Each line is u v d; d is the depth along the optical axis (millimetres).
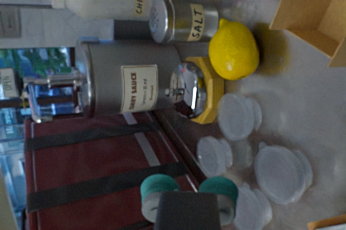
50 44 2195
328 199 288
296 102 312
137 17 520
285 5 239
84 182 490
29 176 487
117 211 456
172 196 147
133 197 484
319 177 296
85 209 448
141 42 545
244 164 408
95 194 472
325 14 266
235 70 331
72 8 472
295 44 304
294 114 316
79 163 530
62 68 2242
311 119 297
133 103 530
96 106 497
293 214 335
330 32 264
